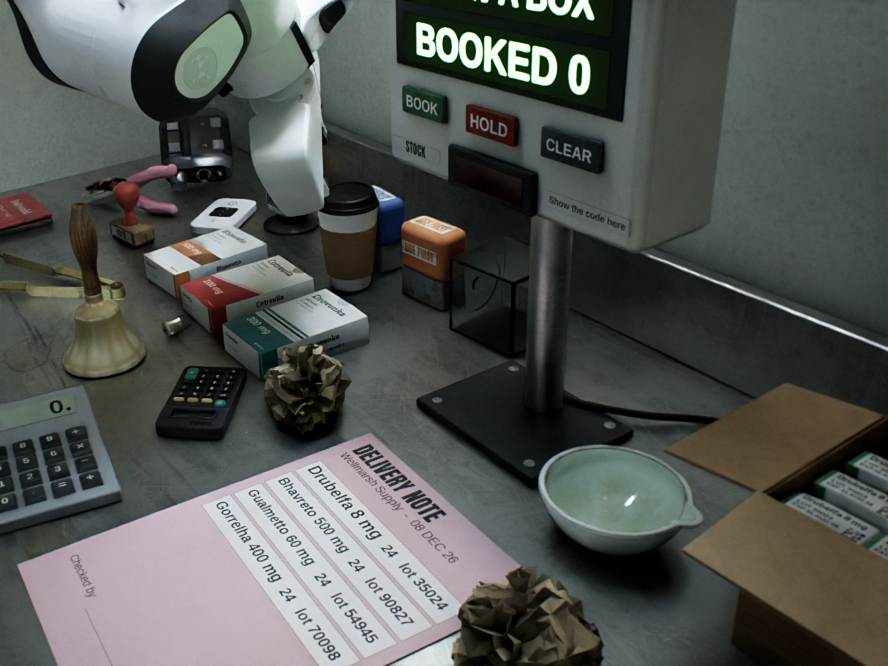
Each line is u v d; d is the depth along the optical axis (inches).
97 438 32.00
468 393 33.03
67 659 24.13
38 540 28.40
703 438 23.53
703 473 28.73
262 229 48.44
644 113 22.59
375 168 47.75
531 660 20.89
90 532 28.54
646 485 27.21
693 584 24.81
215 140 54.67
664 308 34.18
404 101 30.02
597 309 37.06
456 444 31.00
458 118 28.33
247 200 50.91
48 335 40.00
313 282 42.51
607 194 24.11
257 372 35.50
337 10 32.93
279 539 27.51
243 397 34.52
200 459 31.37
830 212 28.79
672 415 30.83
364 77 47.99
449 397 32.90
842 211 28.46
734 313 31.67
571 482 27.65
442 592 25.16
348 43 48.41
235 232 45.26
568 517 25.25
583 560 25.89
